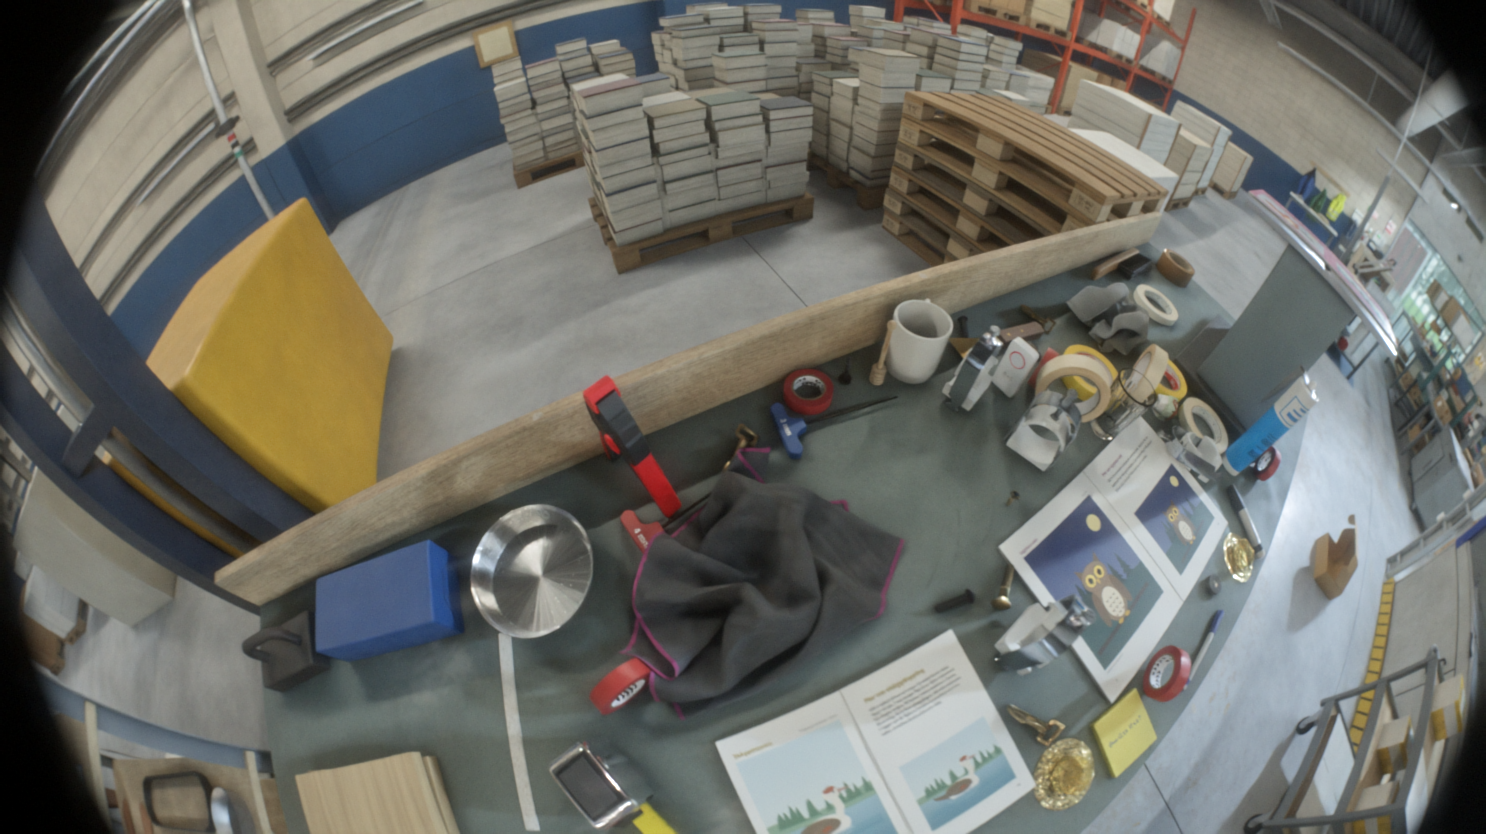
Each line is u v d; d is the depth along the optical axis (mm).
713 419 570
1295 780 439
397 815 234
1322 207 3577
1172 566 414
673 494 473
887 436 552
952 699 358
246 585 326
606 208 2134
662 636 397
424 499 433
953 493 502
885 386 600
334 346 1325
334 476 1133
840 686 381
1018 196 1657
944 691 363
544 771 320
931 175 2040
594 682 380
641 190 1983
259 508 759
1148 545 436
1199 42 4347
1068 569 431
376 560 379
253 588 337
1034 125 1658
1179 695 320
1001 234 1744
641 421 531
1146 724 306
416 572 376
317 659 323
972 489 505
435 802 264
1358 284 286
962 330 660
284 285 1002
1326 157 2943
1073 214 1375
